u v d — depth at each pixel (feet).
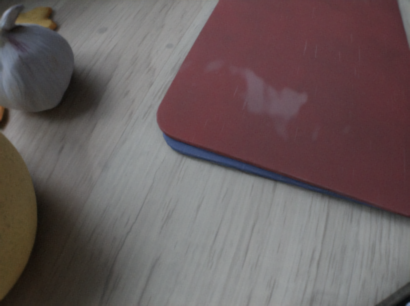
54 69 0.337
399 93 0.412
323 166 0.343
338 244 0.321
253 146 0.354
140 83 0.431
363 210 0.343
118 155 0.371
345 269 0.307
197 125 0.366
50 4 0.546
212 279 0.301
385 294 0.290
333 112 0.385
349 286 0.297
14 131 0.385
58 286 0.288
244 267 0.309
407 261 0.309
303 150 0.353
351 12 0.517
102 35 0.488
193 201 0.345
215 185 0.355
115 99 0.415
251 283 0.300
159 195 0.347
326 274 0.304
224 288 0.297
